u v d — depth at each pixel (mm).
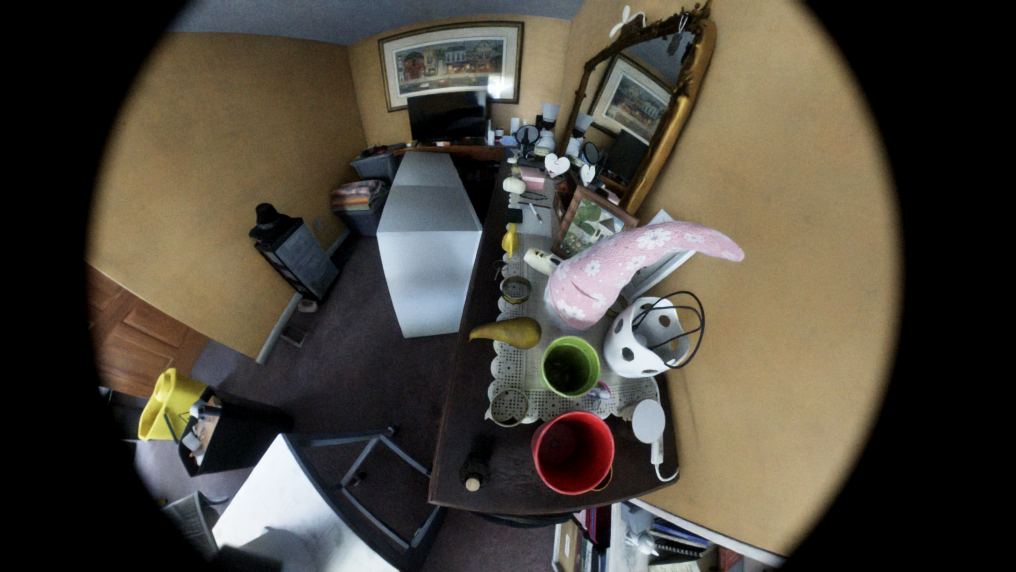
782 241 91
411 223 563
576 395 205
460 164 1746
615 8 279
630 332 232
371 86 1205
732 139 140
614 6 277
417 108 1246
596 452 164
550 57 1008
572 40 783
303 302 1139
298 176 990
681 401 224
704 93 159
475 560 286
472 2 587
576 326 311
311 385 765
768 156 89
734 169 153
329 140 1185
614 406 251
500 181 833
